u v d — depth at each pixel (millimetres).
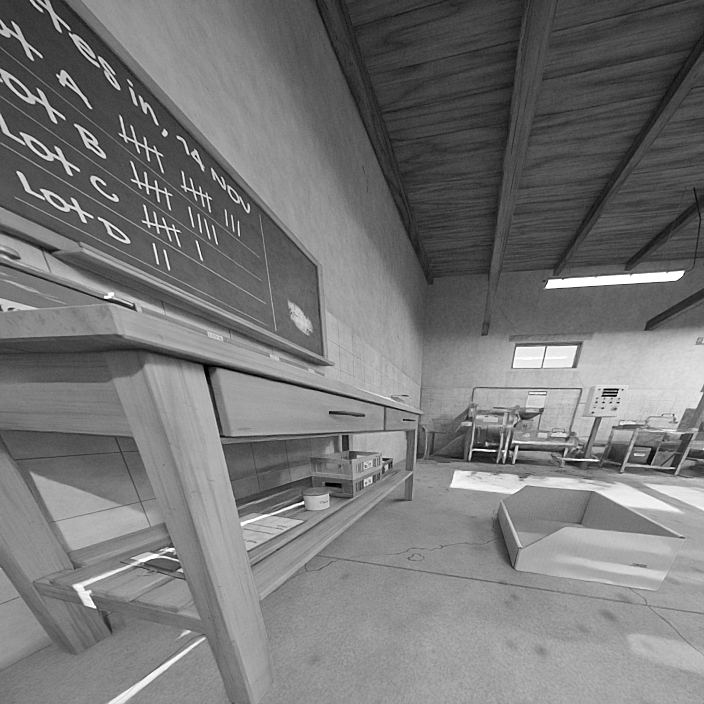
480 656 576
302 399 454
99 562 511
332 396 551
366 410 741
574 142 1686
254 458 1046
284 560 543
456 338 3817
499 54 1259
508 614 709
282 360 1098
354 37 1186
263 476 1106
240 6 776
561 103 1464
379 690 494
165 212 645
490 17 1136
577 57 1265
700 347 3278
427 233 2656
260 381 360
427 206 2276
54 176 478
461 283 3562
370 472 1102
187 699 466
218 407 317
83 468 578
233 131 802
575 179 1973
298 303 1147
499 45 1226
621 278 2276
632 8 1104
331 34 1123
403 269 2571
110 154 542
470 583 842
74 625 531
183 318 733
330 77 1195
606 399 3030
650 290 3186
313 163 1162
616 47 1227
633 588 848
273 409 390
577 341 3537
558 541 847
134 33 569
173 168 649
